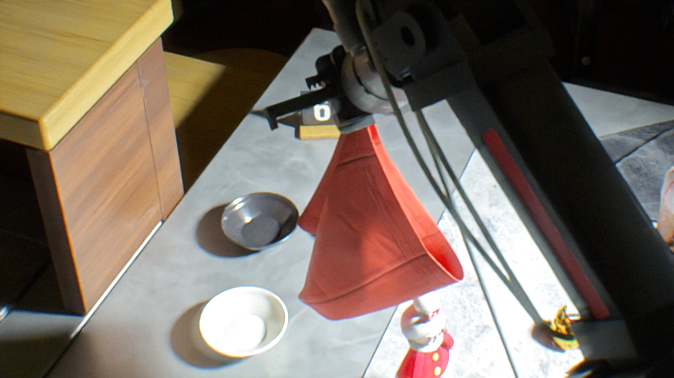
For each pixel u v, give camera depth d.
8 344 1.186
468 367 1.144
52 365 1.166
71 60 1.140
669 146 1.400
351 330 1.190
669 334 0.610
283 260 1.275
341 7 0.727
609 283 0.620
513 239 1.290
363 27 0.691
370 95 0.771
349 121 0.829
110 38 1.171
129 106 1.207
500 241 1.288
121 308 1.223
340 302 1.013
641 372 0.605
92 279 1.207
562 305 1.208
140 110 1.231
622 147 1.398
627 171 1.356
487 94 0.644
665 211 1.248
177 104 1.692
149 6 1.219
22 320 1.212
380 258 0.982
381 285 0.996
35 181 1.117
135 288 1.246
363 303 1.009
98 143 1.163
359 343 1.176
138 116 1.230
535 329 1.182
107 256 1.227
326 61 0.848
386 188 0.946
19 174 1.400
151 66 1.235
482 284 0.748
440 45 0.654
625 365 0.633
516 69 0.648
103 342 1.185
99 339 1.188
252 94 1.708
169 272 1.264
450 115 1.481
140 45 1.203
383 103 0.779
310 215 1.020
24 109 1.076
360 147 0.934
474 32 0.655
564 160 0.639
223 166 1.409
